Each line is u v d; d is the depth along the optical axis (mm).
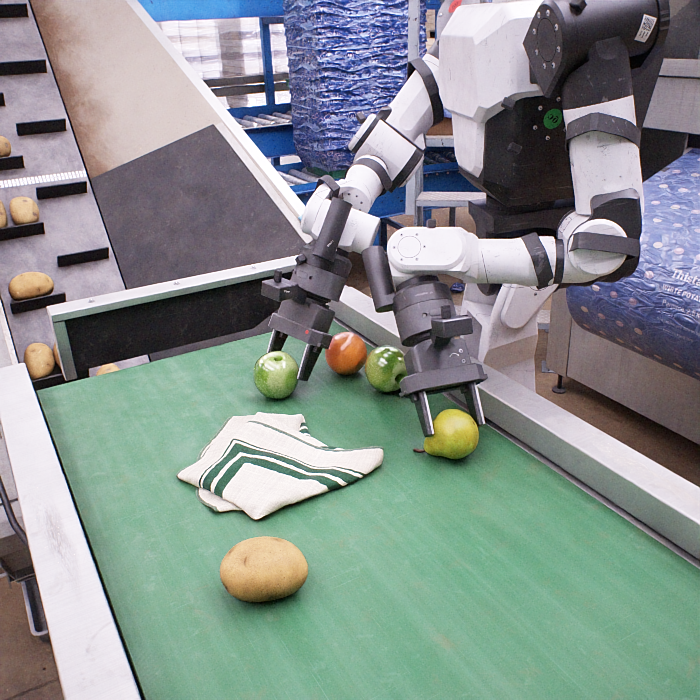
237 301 1533
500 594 774
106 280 2050
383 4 3471
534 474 969
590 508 899
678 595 762
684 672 675
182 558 846
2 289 1944
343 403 1166
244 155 2101
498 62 1031
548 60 939
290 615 759
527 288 1225
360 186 1232
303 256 1151
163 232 2080
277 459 983
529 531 864
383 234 4515
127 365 1972
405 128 1337
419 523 886
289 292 1114
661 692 656
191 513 922
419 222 3201
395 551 842
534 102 1059
